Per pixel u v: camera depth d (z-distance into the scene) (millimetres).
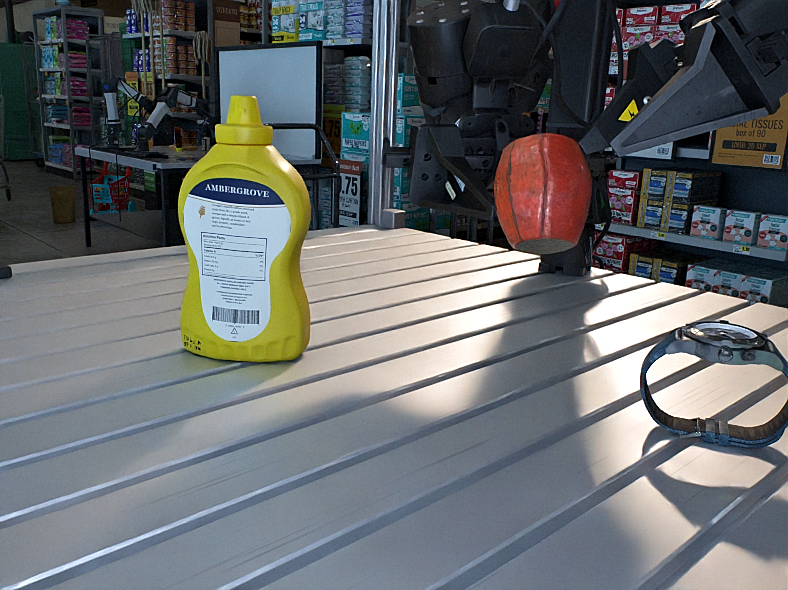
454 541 324
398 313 673
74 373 504
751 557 321
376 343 587
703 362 578
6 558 301
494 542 324
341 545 329
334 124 4877
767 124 2841
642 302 745
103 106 8236
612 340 618
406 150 522
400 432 430
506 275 843
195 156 4544
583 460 404
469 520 341
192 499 350
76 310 645
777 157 2831
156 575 294
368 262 895
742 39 378
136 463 382
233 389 484
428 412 459
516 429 439
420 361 550
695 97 411
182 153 4741
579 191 436
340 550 314
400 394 498
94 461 382
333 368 528
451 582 301
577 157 441
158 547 312
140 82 7034
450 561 310
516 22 498
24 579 288
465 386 504
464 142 525
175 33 6611
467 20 545
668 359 575
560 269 863
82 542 313
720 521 354
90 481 363
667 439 434
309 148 4783
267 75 5035
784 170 2813
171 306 668
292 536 323
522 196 434
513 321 667
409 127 4210
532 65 627
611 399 491
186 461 390
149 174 6507
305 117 4768
